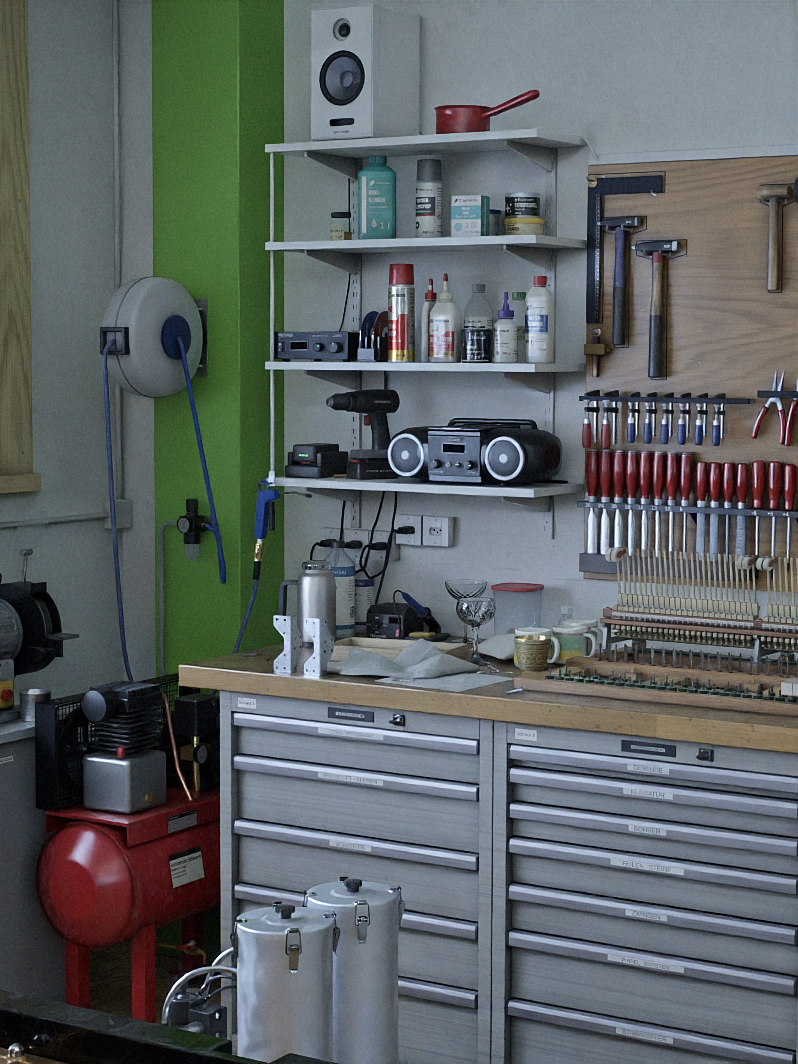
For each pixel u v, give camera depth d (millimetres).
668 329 4893
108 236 5714
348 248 5078
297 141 5427
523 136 4777
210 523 5410
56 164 5519
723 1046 4158
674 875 4188
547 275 5059
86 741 4964
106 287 5717
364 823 4602
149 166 5687
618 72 4935
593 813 4287
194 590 5457
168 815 4874
